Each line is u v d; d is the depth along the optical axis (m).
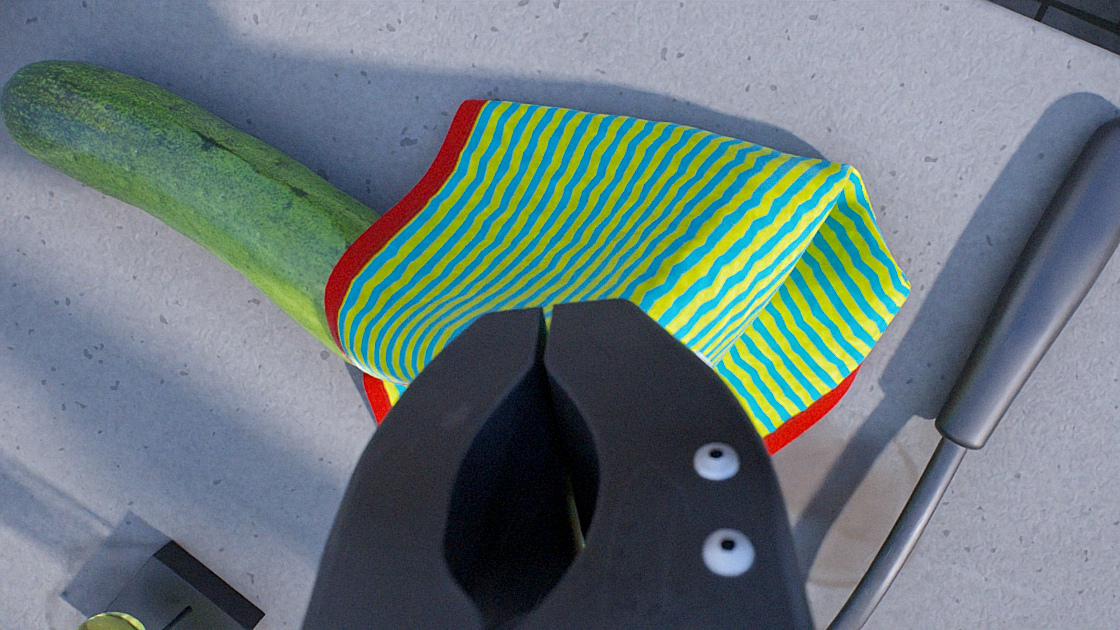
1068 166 0.284
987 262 0.290
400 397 0.139
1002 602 0.307
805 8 0.280
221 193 0.256
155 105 0.261
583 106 0.288
